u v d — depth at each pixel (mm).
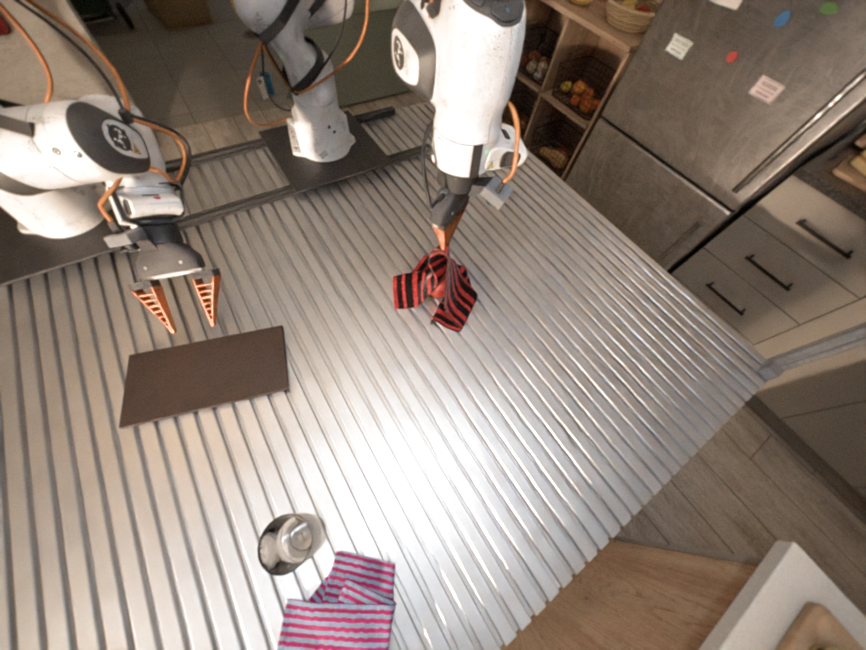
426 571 516
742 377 746
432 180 974
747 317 1407
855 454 1300
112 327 669
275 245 800
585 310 797
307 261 787
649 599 635
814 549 1336
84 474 535
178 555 496
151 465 550
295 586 492
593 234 931
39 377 605
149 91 2402
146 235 511
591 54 1988
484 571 533
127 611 470
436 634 481
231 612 474
